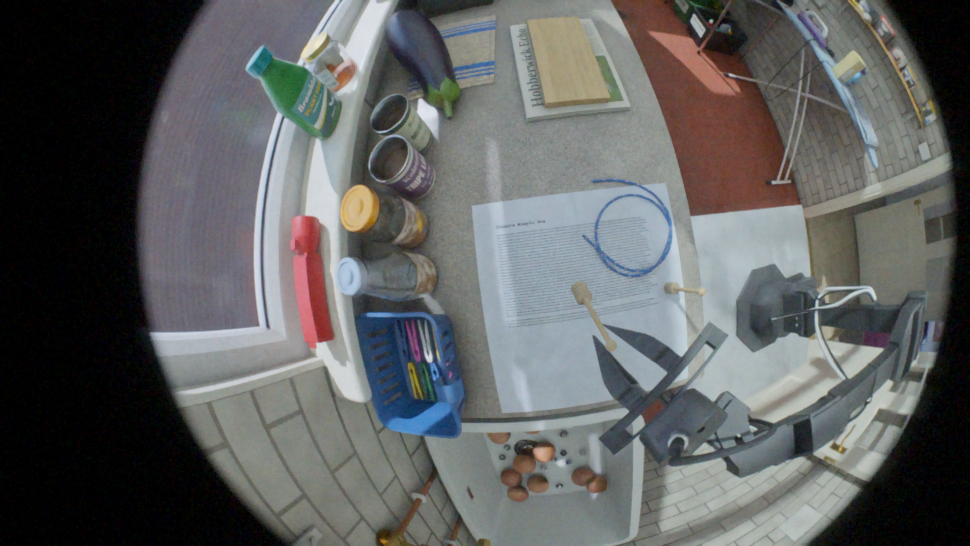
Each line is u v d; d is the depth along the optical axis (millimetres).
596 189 437
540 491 539
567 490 600
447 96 417
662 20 1634
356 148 420
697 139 1440
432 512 302
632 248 422
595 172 442
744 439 117
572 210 431
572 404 380
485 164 444
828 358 163
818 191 1170
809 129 1132
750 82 1554
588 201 434
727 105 1497
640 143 452
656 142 453
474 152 447
